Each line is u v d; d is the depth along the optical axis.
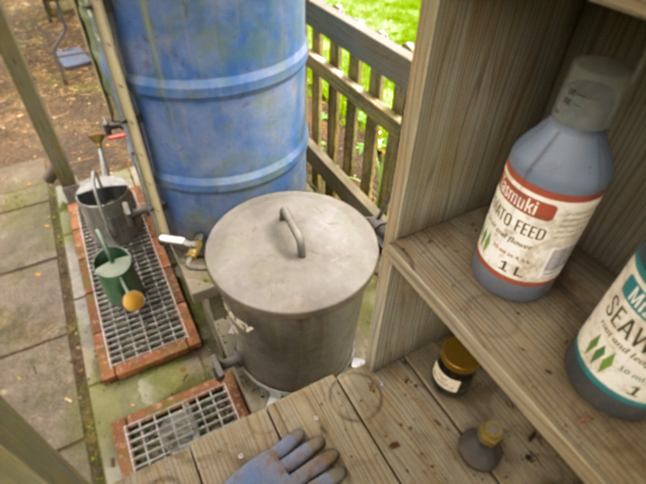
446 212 0.550
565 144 0.357
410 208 0.509
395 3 5.004
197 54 1.030
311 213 1.067
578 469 0.360
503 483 0.626
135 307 1.555
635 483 0.339
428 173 0.484
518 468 0.641
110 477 1.411
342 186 1.811
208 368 1.700
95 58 1.698
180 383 1.652
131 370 1.647
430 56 0.383
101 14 0.969
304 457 0.638
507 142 0.518
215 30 1.004
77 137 2.889
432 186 0.502
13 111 3.139
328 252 0.974
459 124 0.458
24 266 2.070
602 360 0.356
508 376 0.406
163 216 1.377
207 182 1.274
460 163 0.500
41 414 1.559
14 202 2.402
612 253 0.496
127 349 1.744
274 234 1.008
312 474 0.621
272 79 1.146
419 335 0.746
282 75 1.166
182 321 1.801
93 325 1.783
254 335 1.008
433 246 0.526
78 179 2.564
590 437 0.365
